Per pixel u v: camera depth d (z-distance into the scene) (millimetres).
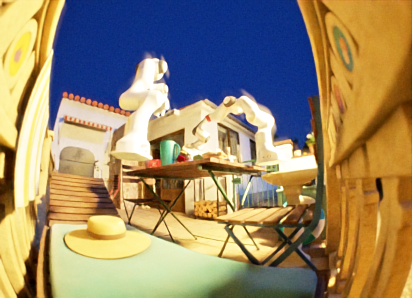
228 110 1407
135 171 1197
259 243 1366
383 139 150
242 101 1254
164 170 1065
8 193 209
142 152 720
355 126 212
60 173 1073
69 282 179
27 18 84
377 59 72
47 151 902
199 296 239
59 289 141
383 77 74
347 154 407
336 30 196
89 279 223
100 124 4075
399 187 107
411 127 71
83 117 4081
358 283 193
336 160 549
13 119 200
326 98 577
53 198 767
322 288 218
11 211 212
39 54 238
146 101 783
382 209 155
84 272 245
